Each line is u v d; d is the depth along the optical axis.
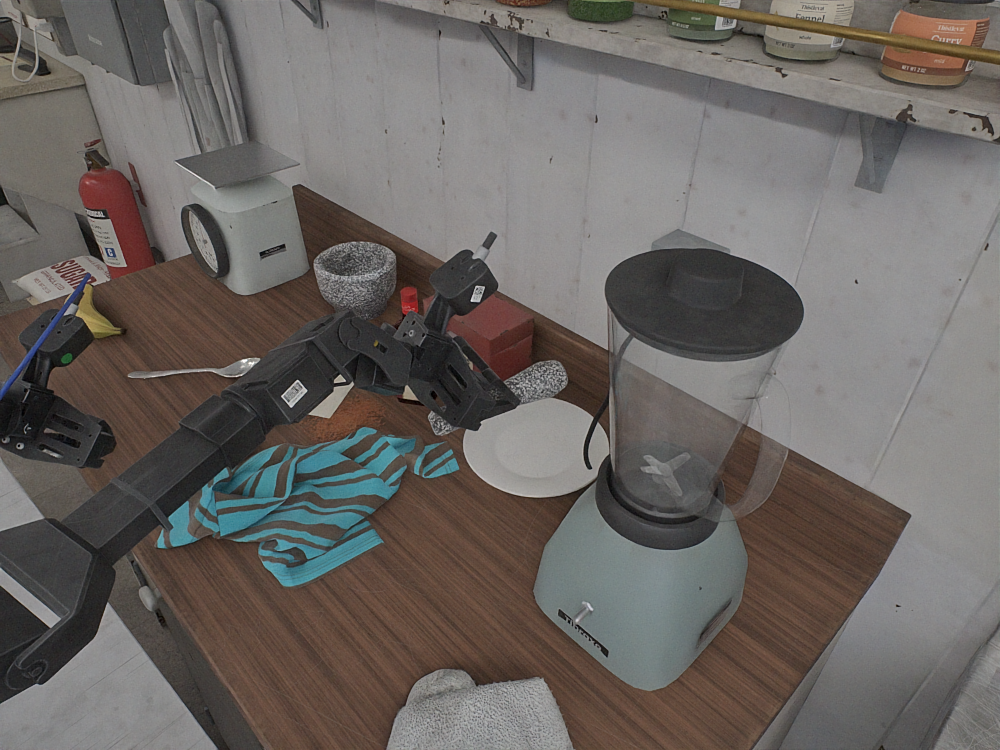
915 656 0.807
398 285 1.230
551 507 0.823
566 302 0.987
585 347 0.964
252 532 0.763
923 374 0.664
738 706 0.635
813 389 0.757
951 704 0.669
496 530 0.795
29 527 0.435
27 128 2.136
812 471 0.777
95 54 1.663
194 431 0.494
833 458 0.775
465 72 0.941
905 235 0.624
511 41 0.864
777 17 0.529
